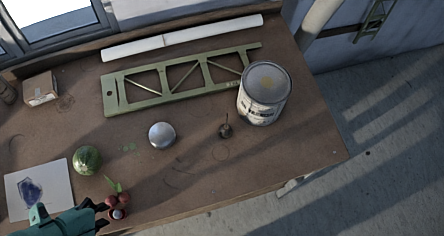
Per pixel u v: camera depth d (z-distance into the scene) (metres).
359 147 1.935
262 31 1.176
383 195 1.804
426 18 1.846
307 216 1.739
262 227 1.703
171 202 0.894
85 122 0.984
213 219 1.711
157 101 1.011
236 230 1.690
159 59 1.099
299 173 0.950
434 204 1.779
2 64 1.116
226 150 0.970
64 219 0.653
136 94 1.036
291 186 1.478
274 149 0.979
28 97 0.950
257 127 1.008
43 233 0.582
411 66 2.247
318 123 1.025
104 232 0.843
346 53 1.980
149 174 0.925
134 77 1.063
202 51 1.122
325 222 1.726
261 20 1.148
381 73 2.194
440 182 1.846
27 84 0.971
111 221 0.858
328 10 1.020
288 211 1.748
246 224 1.707
